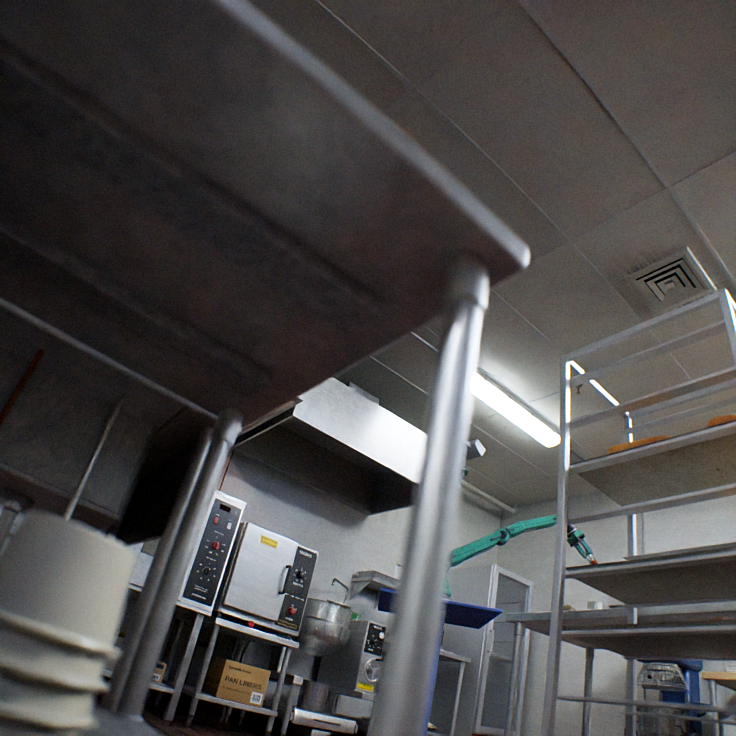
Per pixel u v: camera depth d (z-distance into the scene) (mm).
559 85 2149
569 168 2485
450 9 1979
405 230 609
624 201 2561
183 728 2690
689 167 2309
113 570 485
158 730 2367
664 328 3245
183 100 512
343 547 4734
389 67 2245
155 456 1438
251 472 4394
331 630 3691
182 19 438
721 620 1207
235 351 903
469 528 5846
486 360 3938
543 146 2420
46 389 1121
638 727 3340
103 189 638
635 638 1436
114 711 778
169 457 1418
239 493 4265
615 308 3206
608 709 4135
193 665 3586
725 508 4207
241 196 612
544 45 2019
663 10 1799
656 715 1553
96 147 553
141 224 682
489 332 3667
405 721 364
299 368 907
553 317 3403
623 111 2172
